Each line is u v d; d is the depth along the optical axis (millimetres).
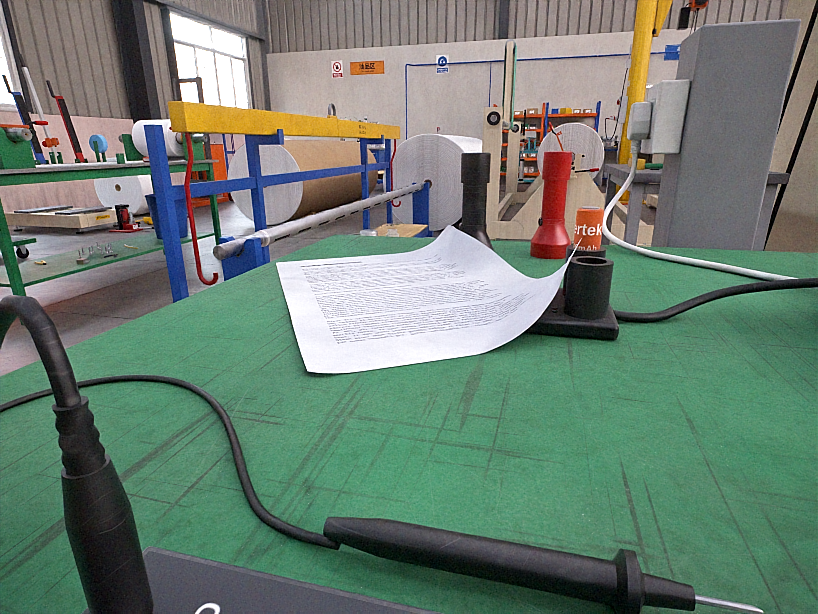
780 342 313
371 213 7050
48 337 76
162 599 99
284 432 219
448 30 11676
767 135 584
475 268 481
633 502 175
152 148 2043
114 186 6807
